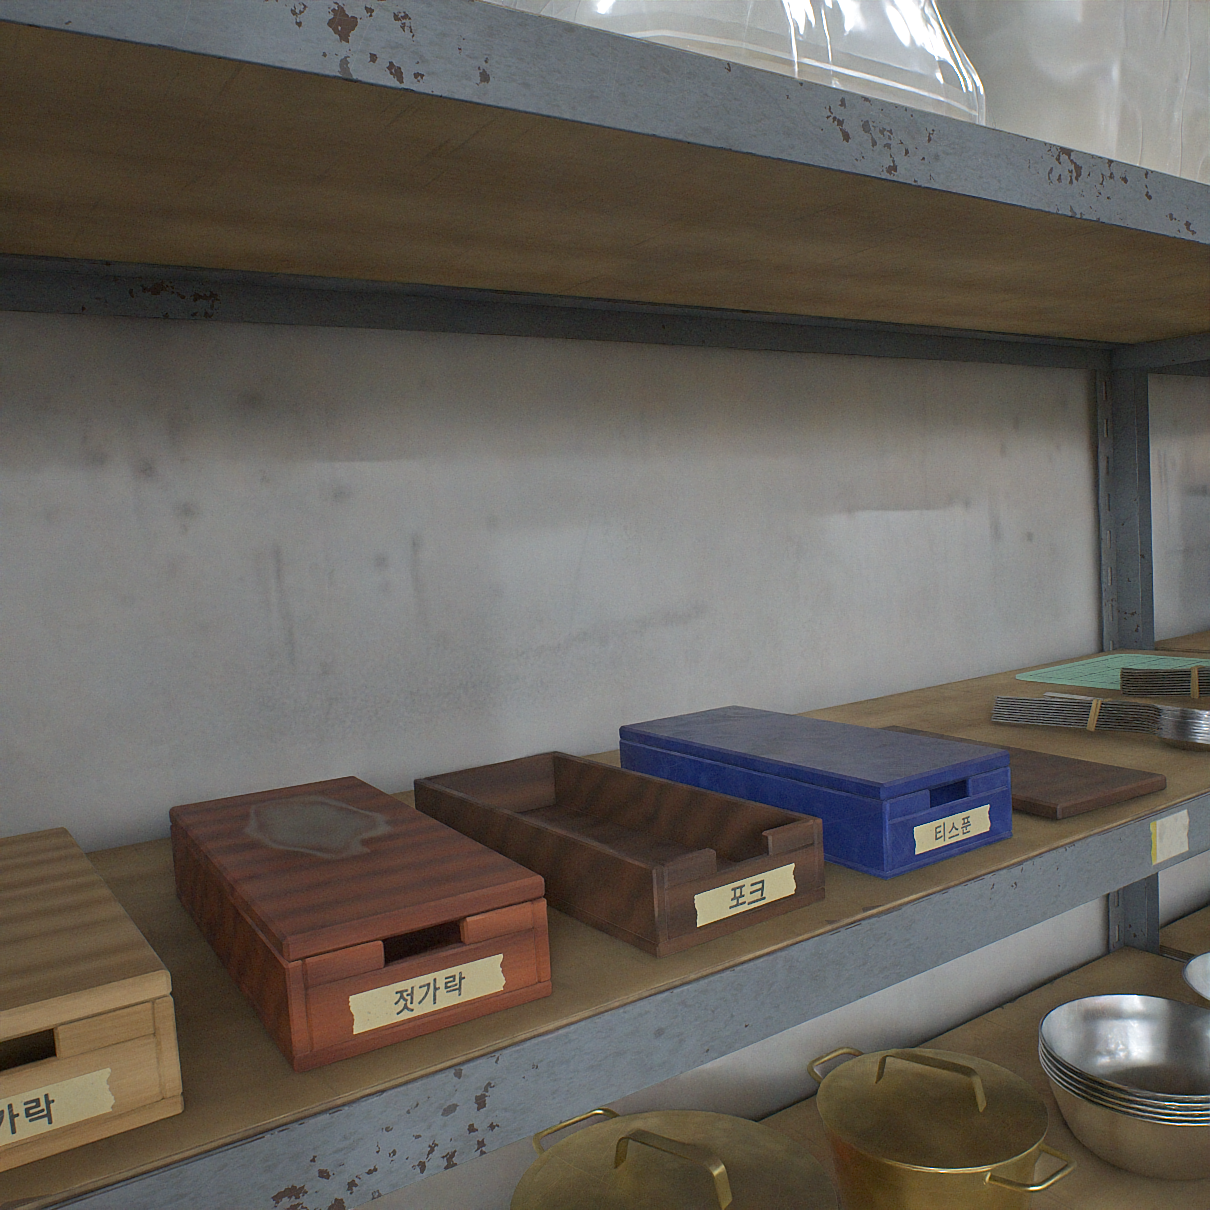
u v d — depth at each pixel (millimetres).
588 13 588
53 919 450
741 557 1099
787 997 521
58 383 747
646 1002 473
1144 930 1460
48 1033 449
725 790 713
